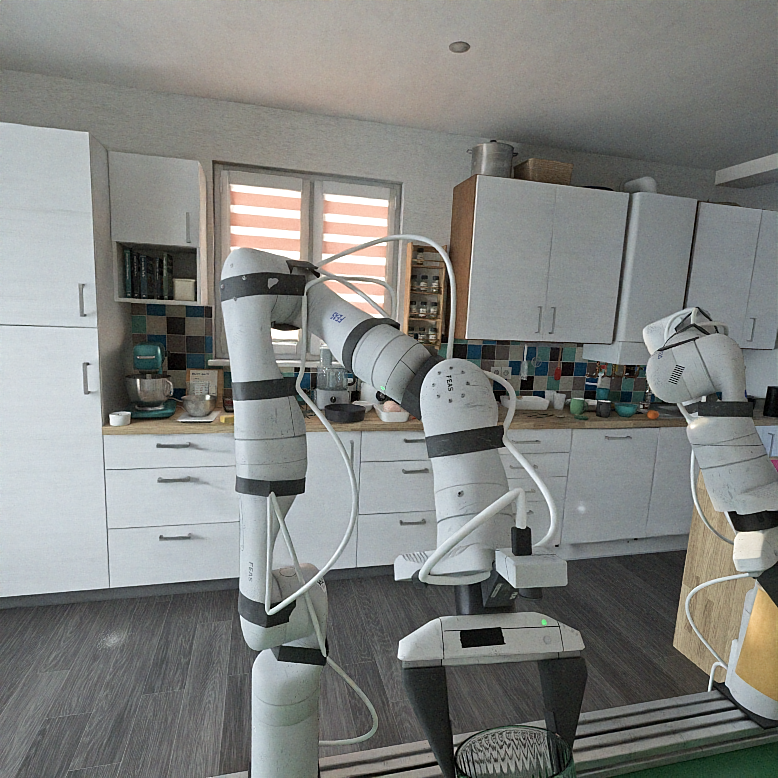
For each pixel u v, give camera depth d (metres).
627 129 2.825
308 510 2.553
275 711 0.635
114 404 2.434
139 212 2.367
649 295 3.094
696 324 0.721
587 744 0.808
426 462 2.670
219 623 2.311
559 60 2.108
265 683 0.637
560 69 2.183
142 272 2.506
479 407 0.455
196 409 2.406
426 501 2.708
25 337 2.119
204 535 2.444
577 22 1.833
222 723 1.761
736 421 0.575
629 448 2.978
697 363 0.594
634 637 2.350
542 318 2.974
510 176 2.889
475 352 3.277
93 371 2.205
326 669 2.048
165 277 2.535
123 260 2.504
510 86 2.366
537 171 2.895
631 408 2.990
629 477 3.013
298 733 0.648
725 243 3.203
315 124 2.816
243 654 2.113
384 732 1.755
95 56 2.262
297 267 0.634
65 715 1.764
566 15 1.794
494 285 2.865
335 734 1.737
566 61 2.113
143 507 2.352
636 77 2.223
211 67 2.315
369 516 2.641
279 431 0.612
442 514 0.446
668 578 2.912
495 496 0.436
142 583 2.409
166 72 2.387
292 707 0.637
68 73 2.447
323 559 2.617
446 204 3.074
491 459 0.449
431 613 2.464
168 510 2.382
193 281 2.541
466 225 2.868
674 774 0.806
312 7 1.817
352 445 2.515
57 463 2.230
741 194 3.585
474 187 2.763
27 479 2.211
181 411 2.622
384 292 3.103
